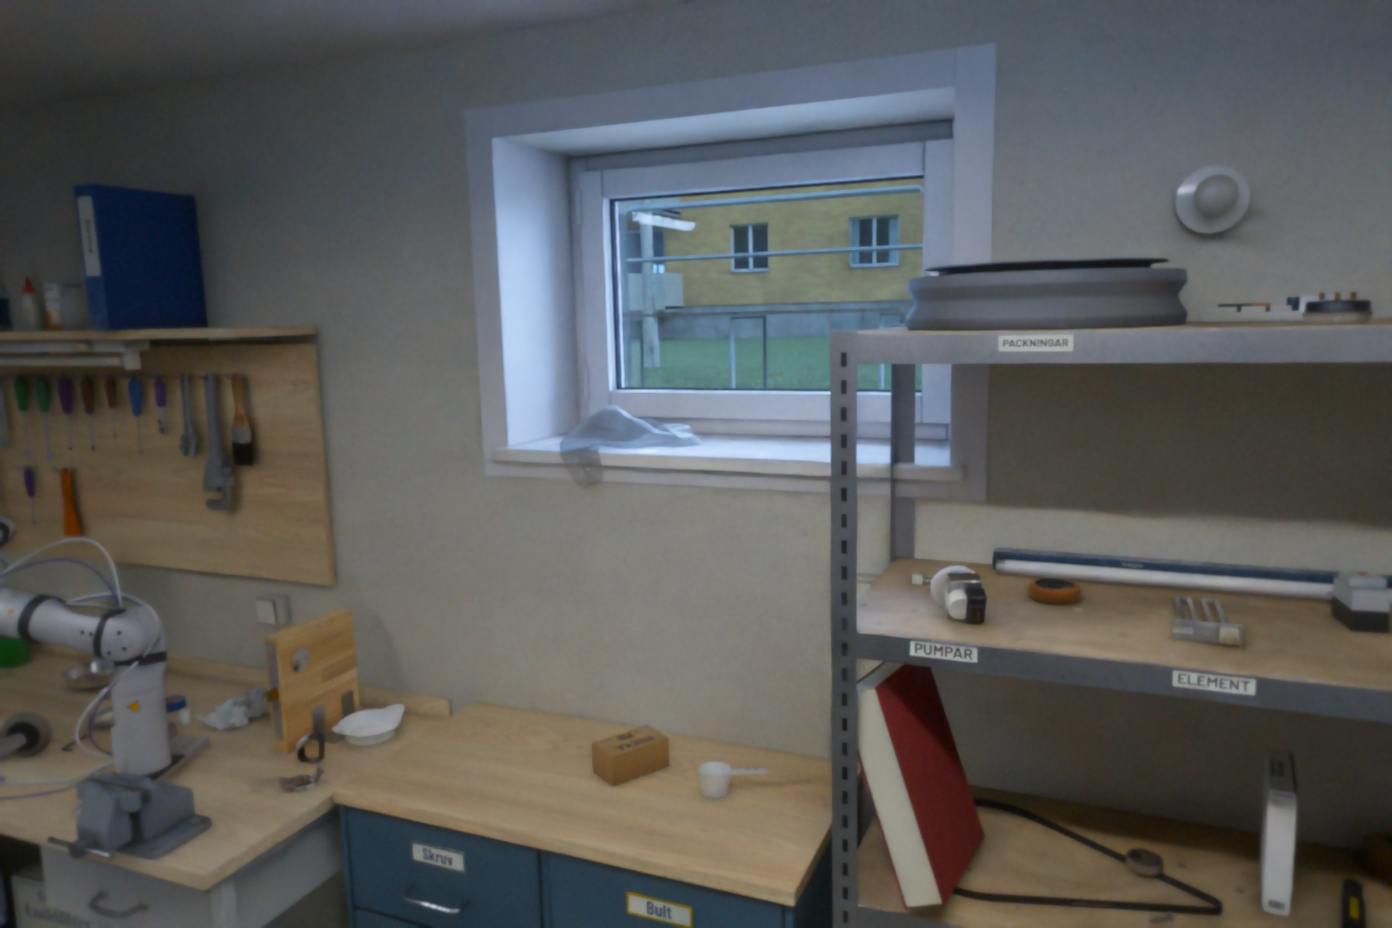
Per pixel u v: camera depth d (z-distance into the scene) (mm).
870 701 1409
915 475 1740
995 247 1655
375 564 2302
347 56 2121
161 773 1982
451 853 1741
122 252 2177
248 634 2503
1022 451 1686
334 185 2188
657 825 1671
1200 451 1578
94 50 2042
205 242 2365
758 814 1700
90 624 1917
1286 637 1323
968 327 1309
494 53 1980
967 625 1400
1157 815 1686
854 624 1388
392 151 2113
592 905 1637
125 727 1955
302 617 2419
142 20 1847
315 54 2101
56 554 2710
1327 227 1468
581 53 1905
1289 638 1318
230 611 2516
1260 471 1548
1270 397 1528
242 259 2327
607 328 2285
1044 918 1408
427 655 2279
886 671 1525
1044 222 1620
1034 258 1634
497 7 1808
